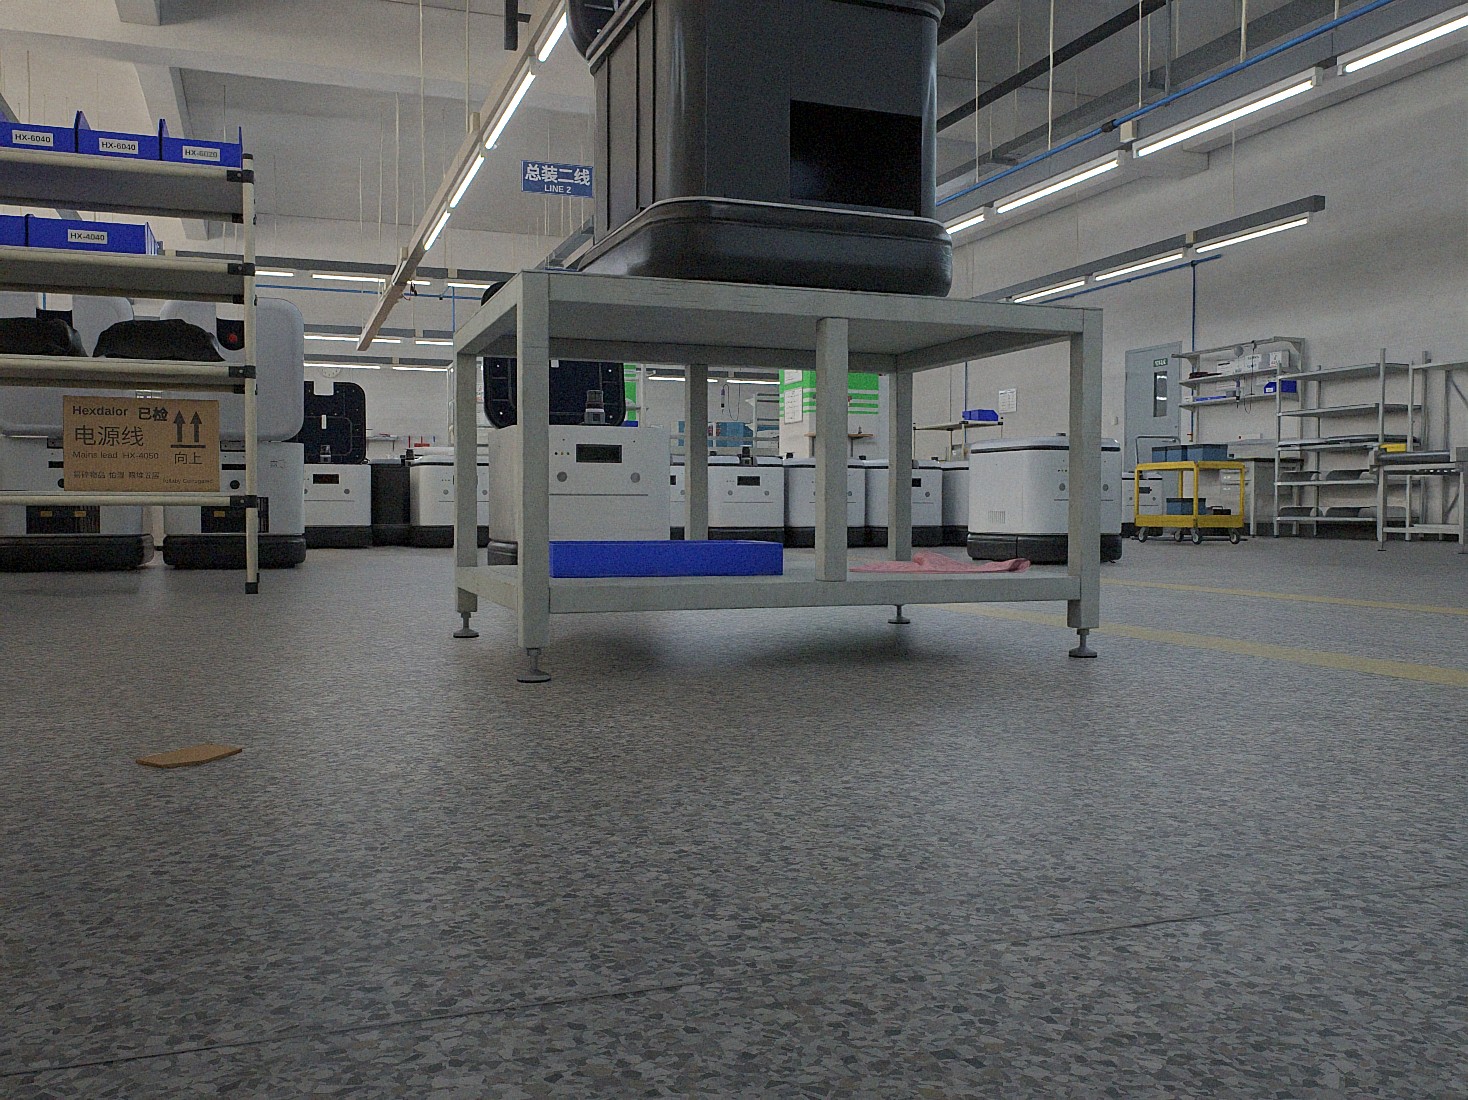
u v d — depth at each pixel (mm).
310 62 10255
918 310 2042
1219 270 13191
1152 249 10922
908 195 2250
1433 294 10775
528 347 1828
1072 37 11228
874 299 2015
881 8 2111
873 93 2110
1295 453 12127
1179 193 13759
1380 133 11273
